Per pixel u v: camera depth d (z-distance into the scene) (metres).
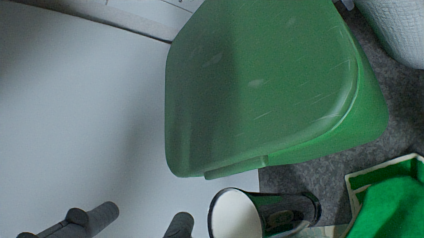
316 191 0.294
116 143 0.290
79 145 0.259
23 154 0.212
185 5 0.315
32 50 0.246
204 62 0.210
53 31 0.271
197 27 0.237
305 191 0.309
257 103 0.144
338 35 0.102
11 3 0.233
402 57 0.192
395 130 0.217
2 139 0.199
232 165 0.160
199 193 0.343
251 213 0.276
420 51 0.158
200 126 0.197
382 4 0.123
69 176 0.240
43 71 0.251
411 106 0.203
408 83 0.208
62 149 0.244
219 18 0.201
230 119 0.165
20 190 0.198
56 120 0.249
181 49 0.262
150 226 0.282
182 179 0.333
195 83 0.218
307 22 0.119
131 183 0.286
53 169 0.231
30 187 0.207
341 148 0.242
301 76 0.118
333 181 0.275
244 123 0.151
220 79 0.184
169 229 0.122
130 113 0.314
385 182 0.196
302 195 0.285
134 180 0.289
